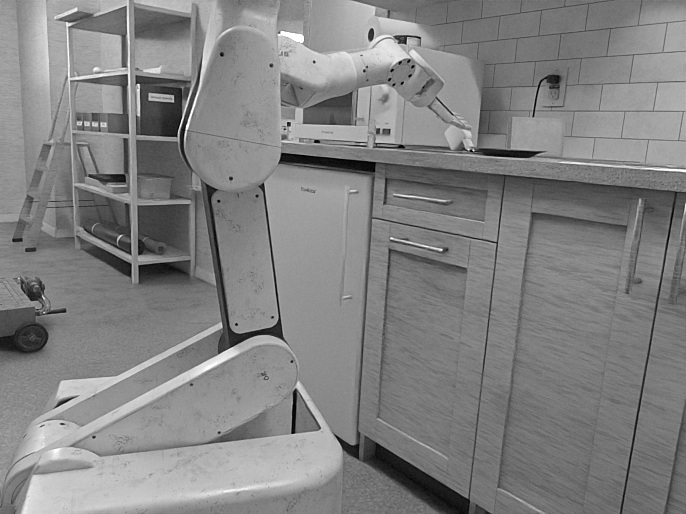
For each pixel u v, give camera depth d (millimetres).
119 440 1001
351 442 1716
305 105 1259
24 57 5021
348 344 1683
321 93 1203
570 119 1737
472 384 1350
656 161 1564
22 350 2356
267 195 1936
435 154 1344
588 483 1152
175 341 2596
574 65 1712
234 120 938
